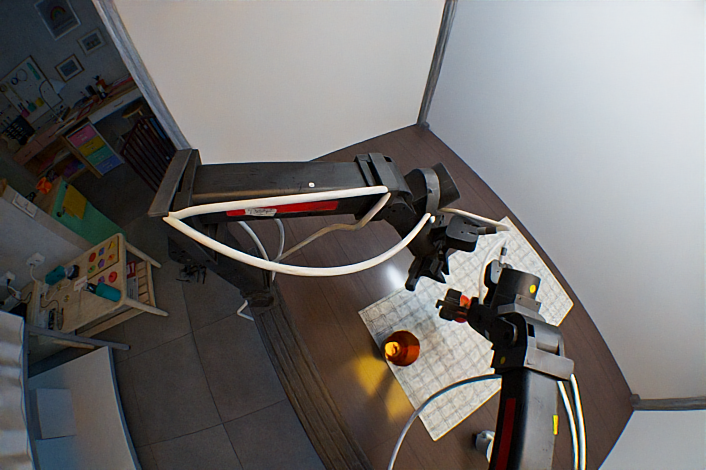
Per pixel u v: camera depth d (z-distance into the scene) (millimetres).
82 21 1183
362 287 634
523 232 701
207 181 213
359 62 628
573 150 453
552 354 173
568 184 504
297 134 751
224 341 1280
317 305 612
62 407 709
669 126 202
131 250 1239
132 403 1027
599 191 420
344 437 422
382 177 255
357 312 600
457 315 386
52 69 1288
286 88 598
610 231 417
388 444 429
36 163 1723
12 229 666
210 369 1190
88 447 672
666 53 146
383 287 632
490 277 343
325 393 475
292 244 704
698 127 142
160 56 369
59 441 634
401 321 579
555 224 590
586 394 409
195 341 1272
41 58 1127
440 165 308
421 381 499
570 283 587
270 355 520
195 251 237
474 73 630
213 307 1387
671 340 254
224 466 897
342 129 828
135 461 713
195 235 178
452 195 304
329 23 492
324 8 453
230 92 528
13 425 266
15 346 436
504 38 473
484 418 436
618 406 357
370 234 715
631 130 288
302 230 727
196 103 502
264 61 506
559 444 355
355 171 271
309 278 650
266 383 1163
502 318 254
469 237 297
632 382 366
